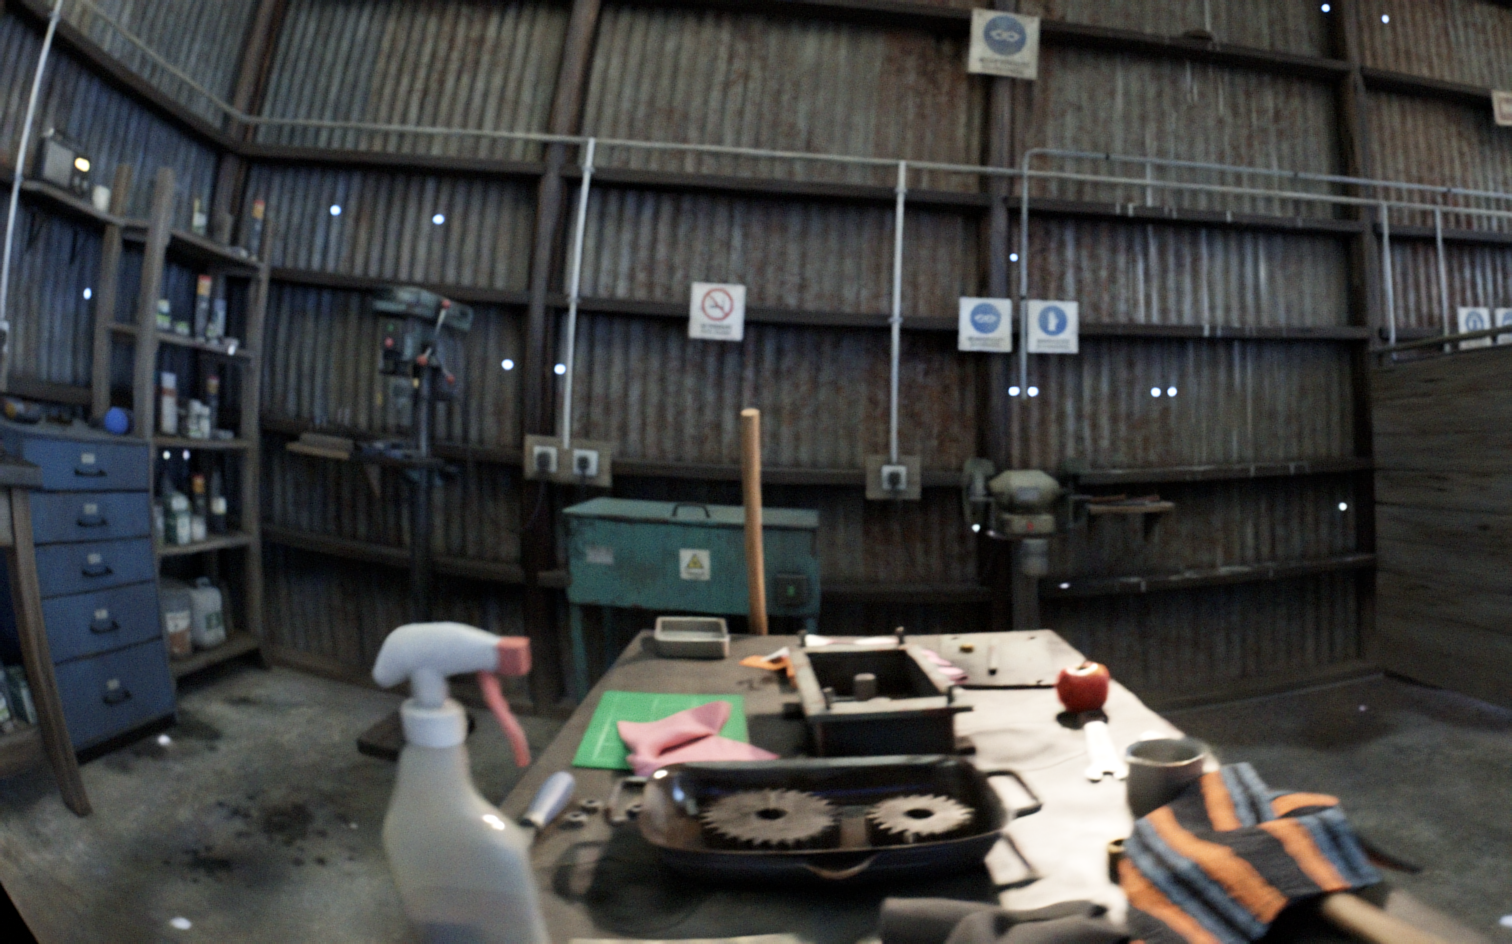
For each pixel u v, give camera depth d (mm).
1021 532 2989
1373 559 3792
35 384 1083
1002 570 3267
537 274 2871
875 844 591
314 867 1022
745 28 3502
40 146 1109
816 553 2470
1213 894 496
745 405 3181
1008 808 617
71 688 741
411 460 2103
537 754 2157
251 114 2507
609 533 2253
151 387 1557
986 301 3455
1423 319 4349
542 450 2690
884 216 3541
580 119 3178
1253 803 661
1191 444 3784
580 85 3111
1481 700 3004
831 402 3317
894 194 3425
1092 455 3637
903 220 3565
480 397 2811
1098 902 489
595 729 749
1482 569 3131
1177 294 3926
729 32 3478
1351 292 4243
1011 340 3614
